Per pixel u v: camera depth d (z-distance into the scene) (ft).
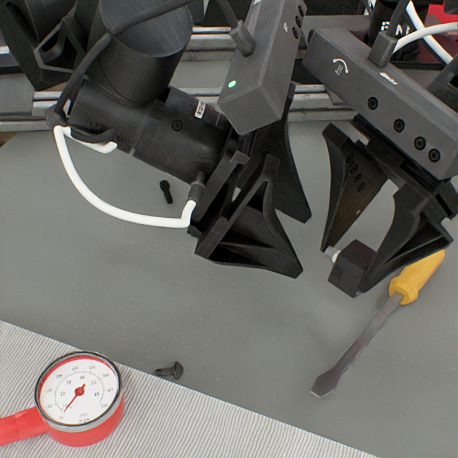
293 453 1.557
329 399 1.676
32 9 1.431
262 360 1.745
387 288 1.952
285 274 1.684
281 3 1.374
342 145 1.510
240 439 1.573
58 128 1.496
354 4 5.319
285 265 1.658
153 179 2.225
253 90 1.190
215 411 1.621
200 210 1.561
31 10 1.430
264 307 1.871
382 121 1.281
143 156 1.520
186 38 1.292
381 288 1.950
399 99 1.243
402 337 1.829
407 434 1.621
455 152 1.177
